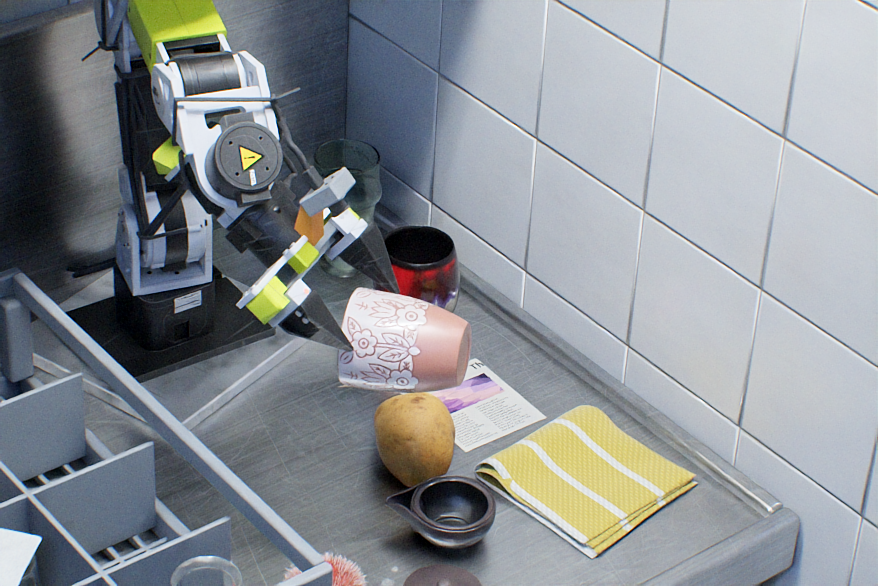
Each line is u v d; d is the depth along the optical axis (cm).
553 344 224.9
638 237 211.9
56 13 214.8
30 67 214.8
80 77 219.2
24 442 201.3
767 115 192.4
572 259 221.2
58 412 202.1
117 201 229.8
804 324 197.3
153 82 191.4
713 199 201.5
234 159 182.5
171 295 216.2
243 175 182.6
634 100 205.8
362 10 236.3
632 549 202.0
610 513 204.7
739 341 205.1
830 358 196.1
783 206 194.5
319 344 224.8
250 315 224.0
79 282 231.4
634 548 202.1
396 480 208.2
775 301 199.5
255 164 183.0
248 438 212.1
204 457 187.5
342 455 210.8
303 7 233.3
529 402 218.8
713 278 205.1
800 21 185.6
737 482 208.7
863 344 192.2
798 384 200.6
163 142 209.8
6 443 200.0
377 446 207.8
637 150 207.8
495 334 227.6
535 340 226.5
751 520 206.1
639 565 200.3
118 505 195.2
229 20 227.8
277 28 232.4
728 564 200.9
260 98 187.5
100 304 224.3
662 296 211.9
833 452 199.8
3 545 181.3
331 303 230.6
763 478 208.8
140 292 215.6
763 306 200.9
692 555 201.7
